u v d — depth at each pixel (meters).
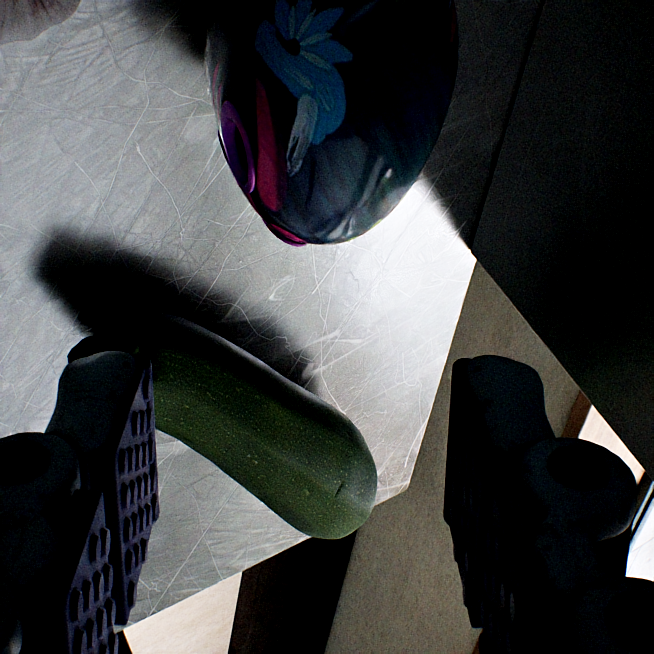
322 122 0.273
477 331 1.984
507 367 0.138
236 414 0.388
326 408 0.442
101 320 0.371
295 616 2.800
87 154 0.326
